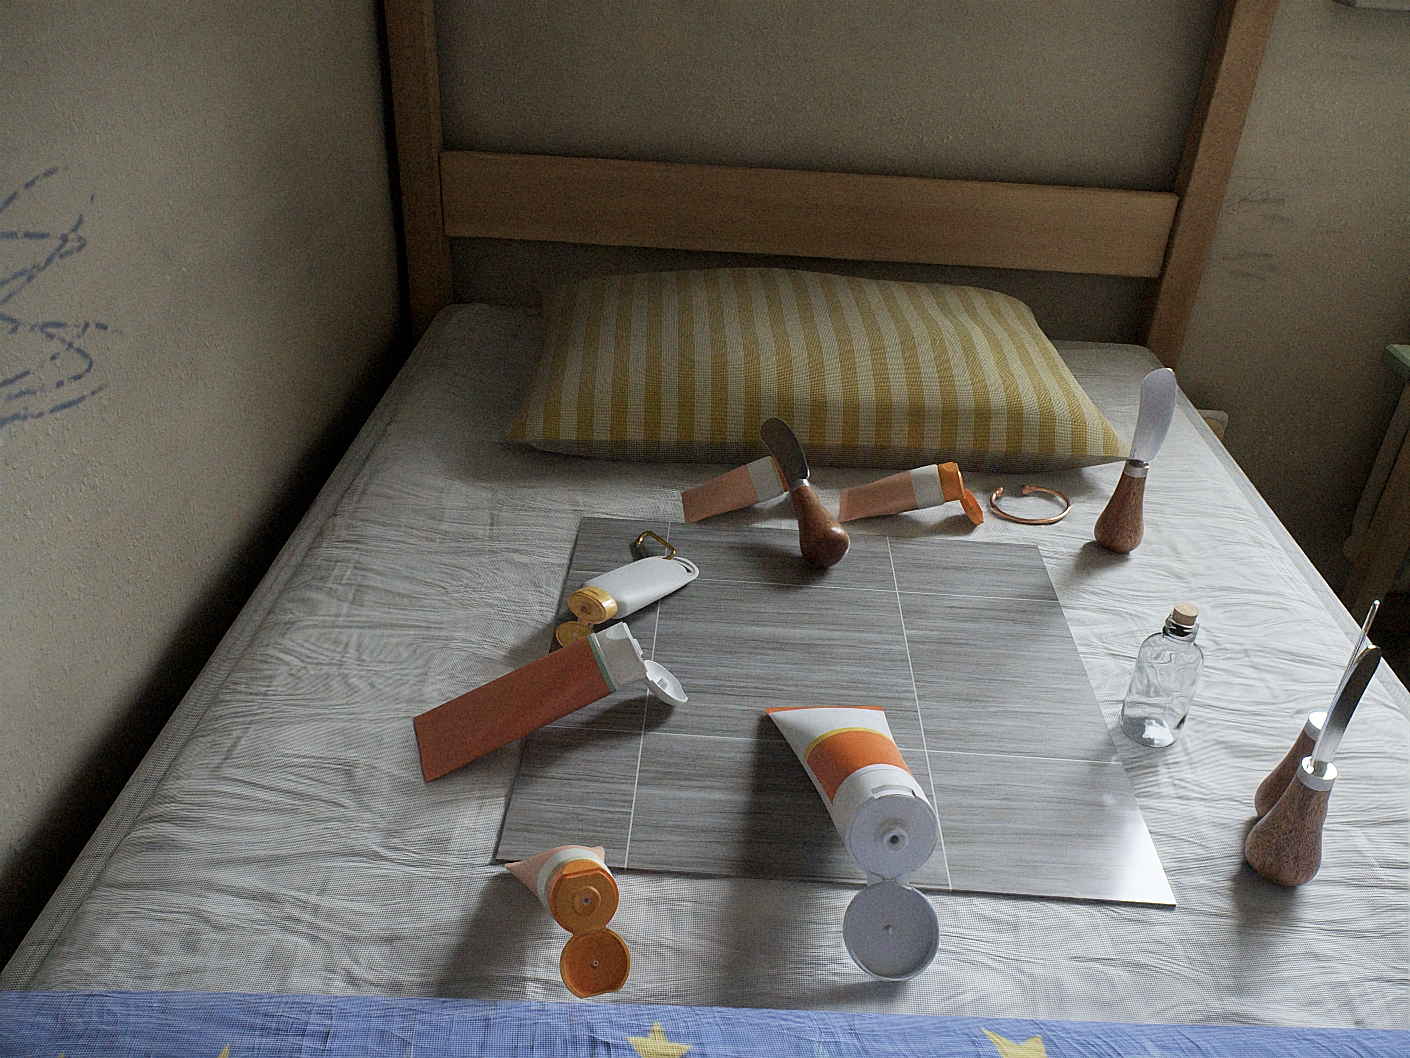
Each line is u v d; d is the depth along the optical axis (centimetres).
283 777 70.4
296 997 53.6
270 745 72.4
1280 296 147.2
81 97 73.0
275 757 71.6
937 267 147.1
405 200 139.0
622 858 66.4
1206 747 77.4
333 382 123.4
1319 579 97.0
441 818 68.7
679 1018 53.1
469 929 61.9
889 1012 58.8
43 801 73.7
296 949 60.3
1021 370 110.2
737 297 117.9
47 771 73.9
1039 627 87.9
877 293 120.4
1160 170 139.8
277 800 68.8
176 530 89.5
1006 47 133.4
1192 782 74.4
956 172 140.9
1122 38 132.4
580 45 135.3
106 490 78.9
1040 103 136.4
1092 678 83.2
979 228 139.0
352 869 65.0
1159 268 140.5
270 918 61.8
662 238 141.2
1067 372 114.0
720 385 105.1
